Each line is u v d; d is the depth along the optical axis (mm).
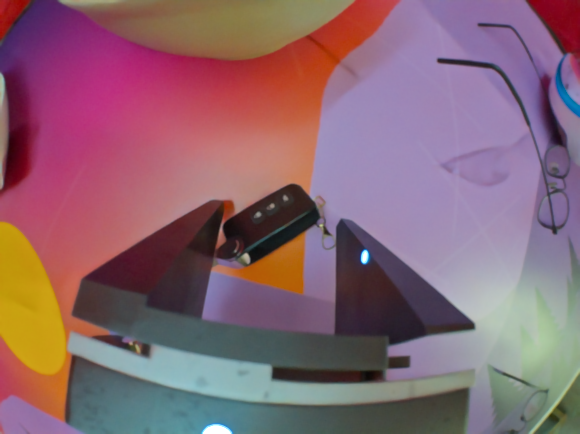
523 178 159
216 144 153
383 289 83
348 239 128
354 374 60
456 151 156
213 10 62
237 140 153
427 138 155
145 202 154
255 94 151
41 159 150
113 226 155
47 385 164
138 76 148
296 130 153
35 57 142
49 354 161
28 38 138
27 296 157
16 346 160
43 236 154
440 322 57
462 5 147
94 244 155
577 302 172
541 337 172
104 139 151
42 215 153
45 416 168
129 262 63
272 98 152
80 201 153
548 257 165
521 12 146
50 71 144
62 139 149
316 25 93
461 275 162
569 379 186
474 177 158
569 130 117
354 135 154
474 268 162
